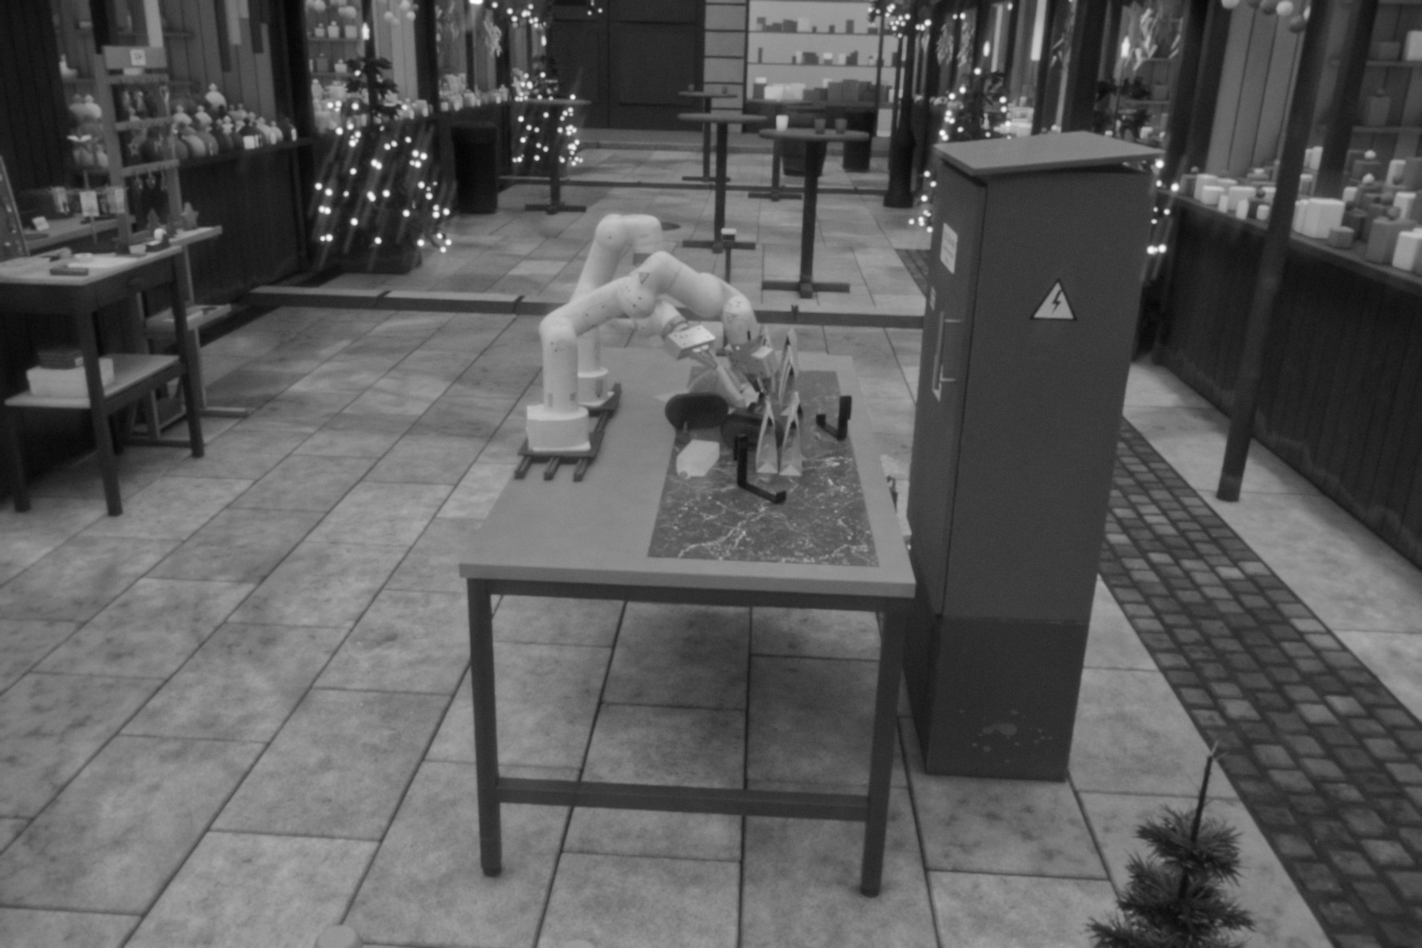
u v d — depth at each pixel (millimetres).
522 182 14456
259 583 3667
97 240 4734
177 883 2349
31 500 4264
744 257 9686
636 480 2570
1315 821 2634
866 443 2853
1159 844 1343
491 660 2234
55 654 3205
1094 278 2346
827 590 2119
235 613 3461
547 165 15013
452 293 7713
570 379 2640
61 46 8134
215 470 4604
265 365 6107
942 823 2592
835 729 2944
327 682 3100
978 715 2702
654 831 2541
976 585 2590
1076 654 2634
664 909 2311
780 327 7247
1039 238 2325
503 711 2986
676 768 2766
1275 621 3586
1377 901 2387
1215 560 4008
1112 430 2451
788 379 3029
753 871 2425
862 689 3133
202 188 7030
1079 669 2647
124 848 2446
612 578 2133
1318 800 2711
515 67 18050
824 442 2846
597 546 2224
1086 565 2559
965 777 2760
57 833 2487
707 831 2545
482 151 11538
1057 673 2654
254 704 2990
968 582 2589
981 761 2744
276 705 2988
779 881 2398
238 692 3044
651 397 3187
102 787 2643
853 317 7389
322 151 8905
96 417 4010
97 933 2214
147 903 2293
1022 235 2325
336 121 9043
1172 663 3310
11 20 5200
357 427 5160
